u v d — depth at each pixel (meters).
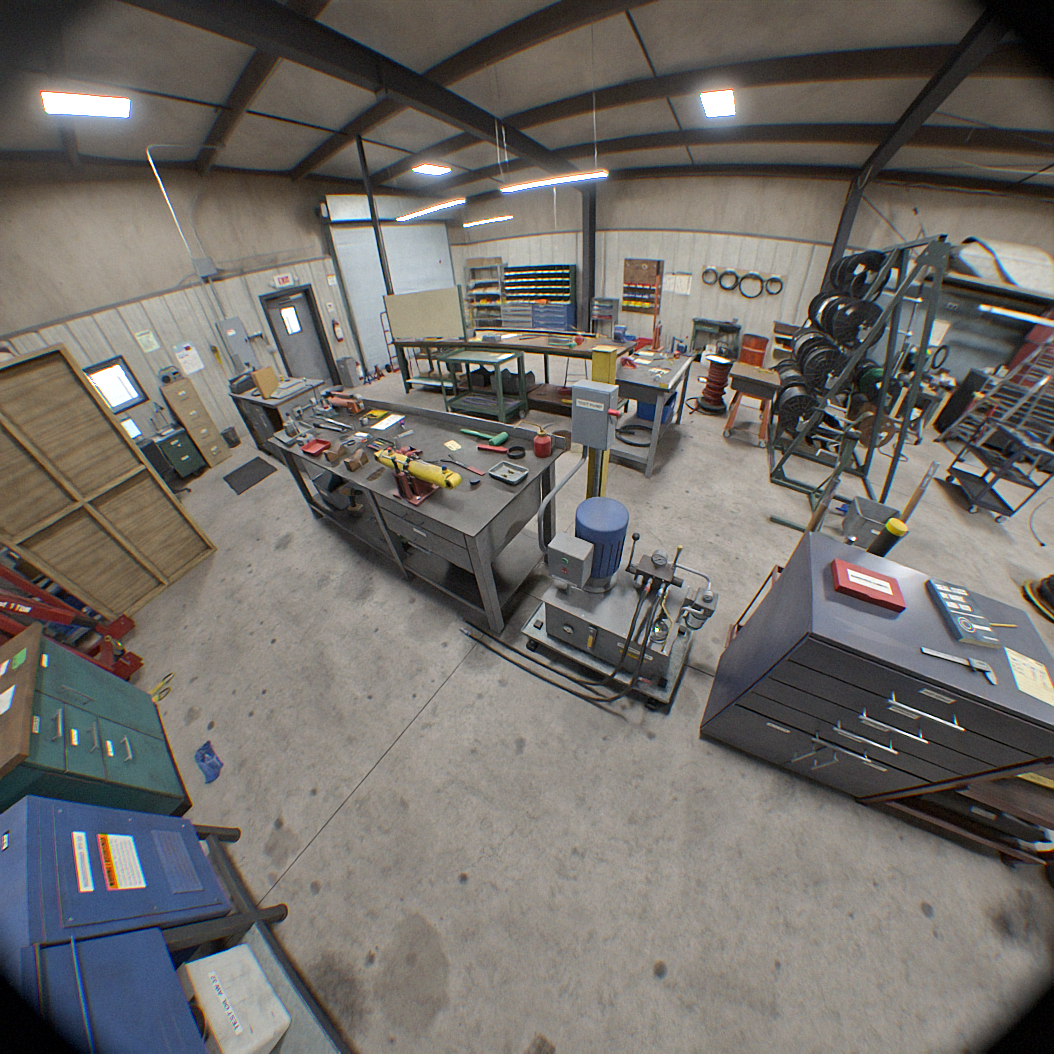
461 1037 0.625
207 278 3.422
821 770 1.026
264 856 1.004
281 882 0.940
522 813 1.212
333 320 5.262
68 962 0.295
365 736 1.468
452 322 3.822
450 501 1.472
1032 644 0.554
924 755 0.683
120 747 0.952
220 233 3.277
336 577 2.295
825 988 0.610
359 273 5.296
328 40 1.393
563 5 1.414
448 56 1.915
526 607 2.055
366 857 1.054
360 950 0.799
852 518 2.191
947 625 0.653
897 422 3.784
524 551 2.130
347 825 1.146
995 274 2.416
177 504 2.173
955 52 1.002
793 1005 0.598
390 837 1.124
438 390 5.149
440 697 1.640
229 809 1.127
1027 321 2.641
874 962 0.624
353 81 1.680
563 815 1.198
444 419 2.108
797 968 0.670
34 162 1.551
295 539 2.639
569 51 1.874
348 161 3.618
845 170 3.037
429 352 5.218
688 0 1.280
